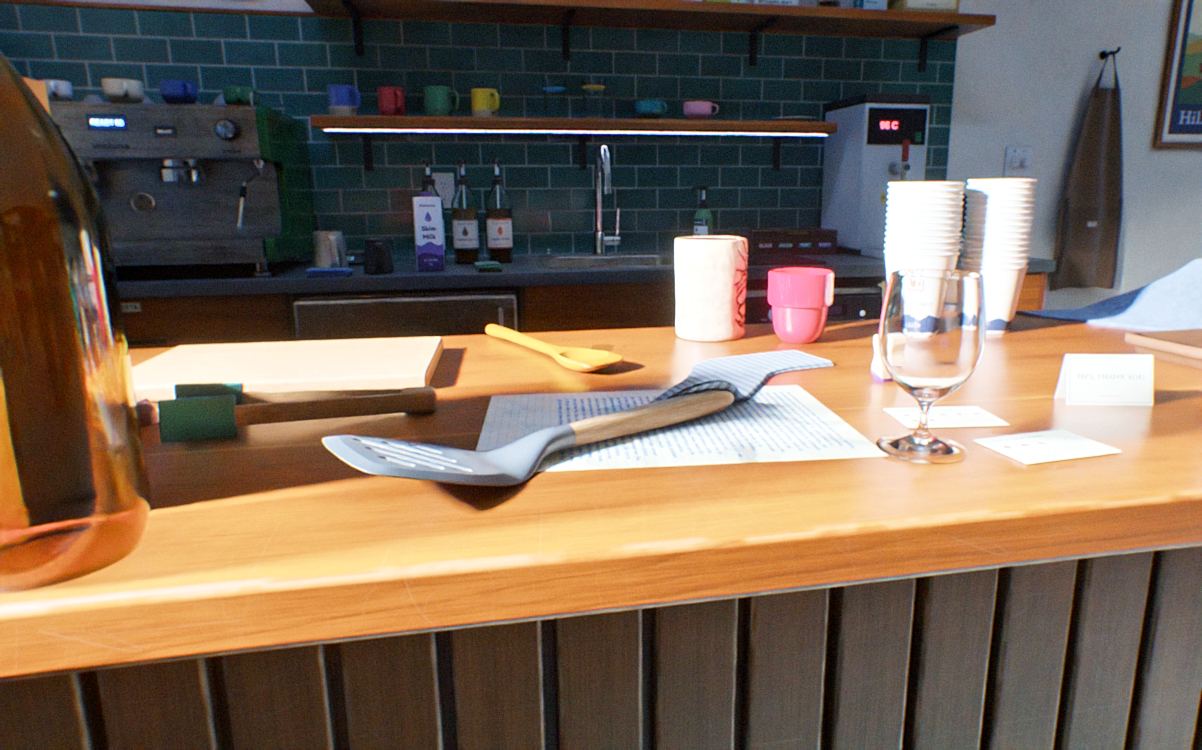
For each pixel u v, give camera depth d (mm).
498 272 2059
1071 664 559
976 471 523
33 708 414
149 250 1891
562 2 2268
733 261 961
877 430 614
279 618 383
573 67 2537
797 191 2782
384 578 390
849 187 2567
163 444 589
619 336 1022
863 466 534
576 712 481
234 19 2314
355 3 2225
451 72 2466
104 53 2269
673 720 496
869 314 2302
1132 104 2984
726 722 505
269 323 1967
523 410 676
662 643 482
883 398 709
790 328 953
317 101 2408
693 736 502
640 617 475
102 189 2015
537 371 824
